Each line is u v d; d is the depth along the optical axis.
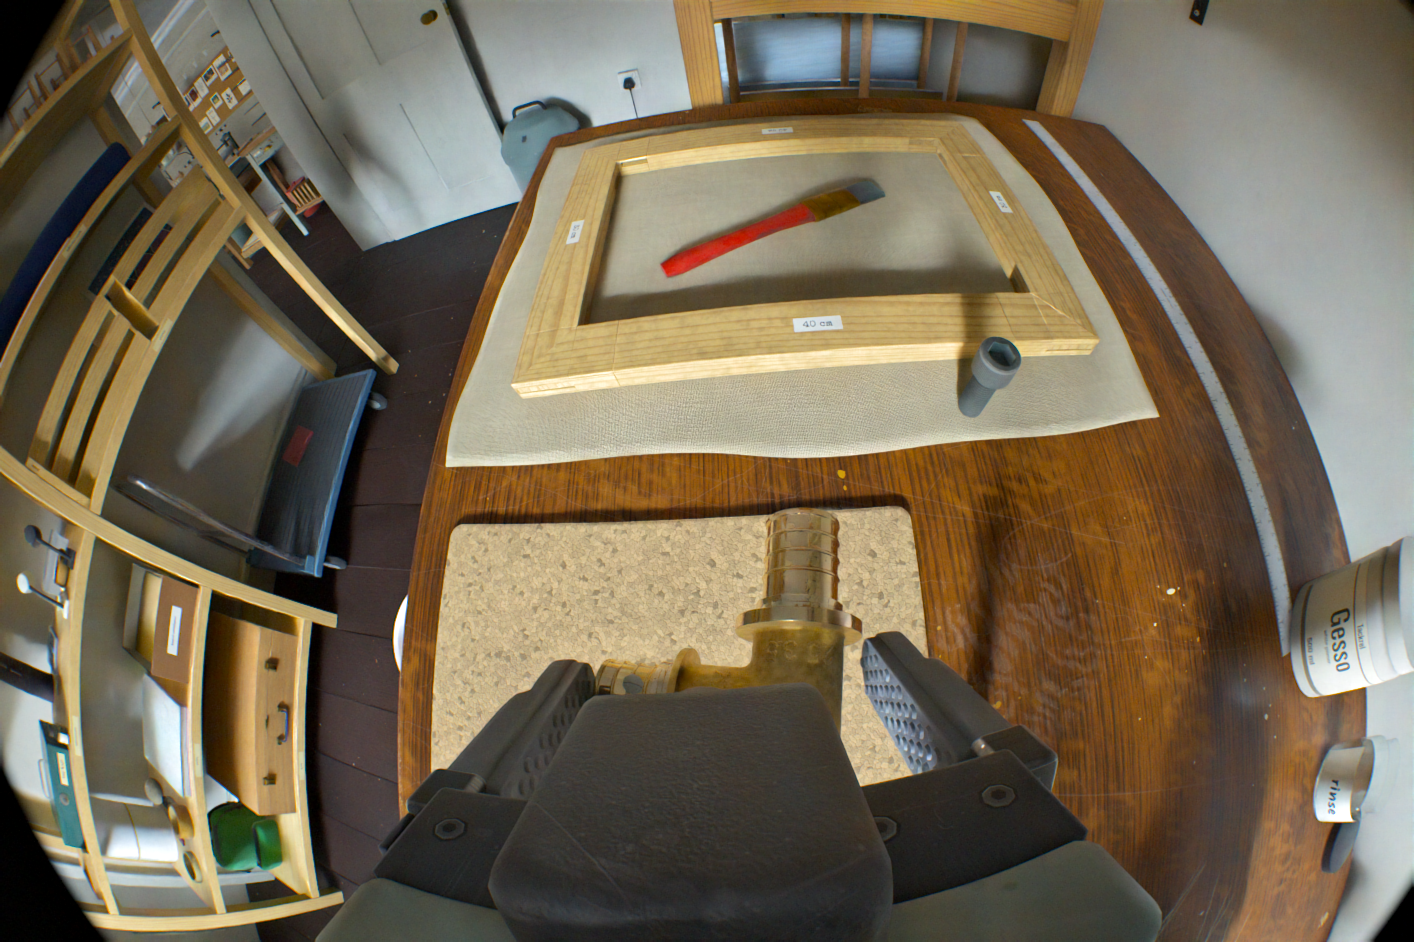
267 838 0.590
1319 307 0.209
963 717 0.068
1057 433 0.258
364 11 0.949
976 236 0.342
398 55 1.172
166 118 1.257
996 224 0.322
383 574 1.182
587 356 0.295
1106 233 0.341
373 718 0.979
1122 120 0.432
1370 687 0.114
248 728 0.689
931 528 0.243
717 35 0.808
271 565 1.063
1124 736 0.174
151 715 0.445
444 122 1.513
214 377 0.989
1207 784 0.143
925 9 0.413
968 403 0.259
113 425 0.425
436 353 1.562
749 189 0.389
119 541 0.410
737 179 0.399
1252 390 0.253
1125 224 0.345
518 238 0.397
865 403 0.281
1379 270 0.122
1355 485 0.180
